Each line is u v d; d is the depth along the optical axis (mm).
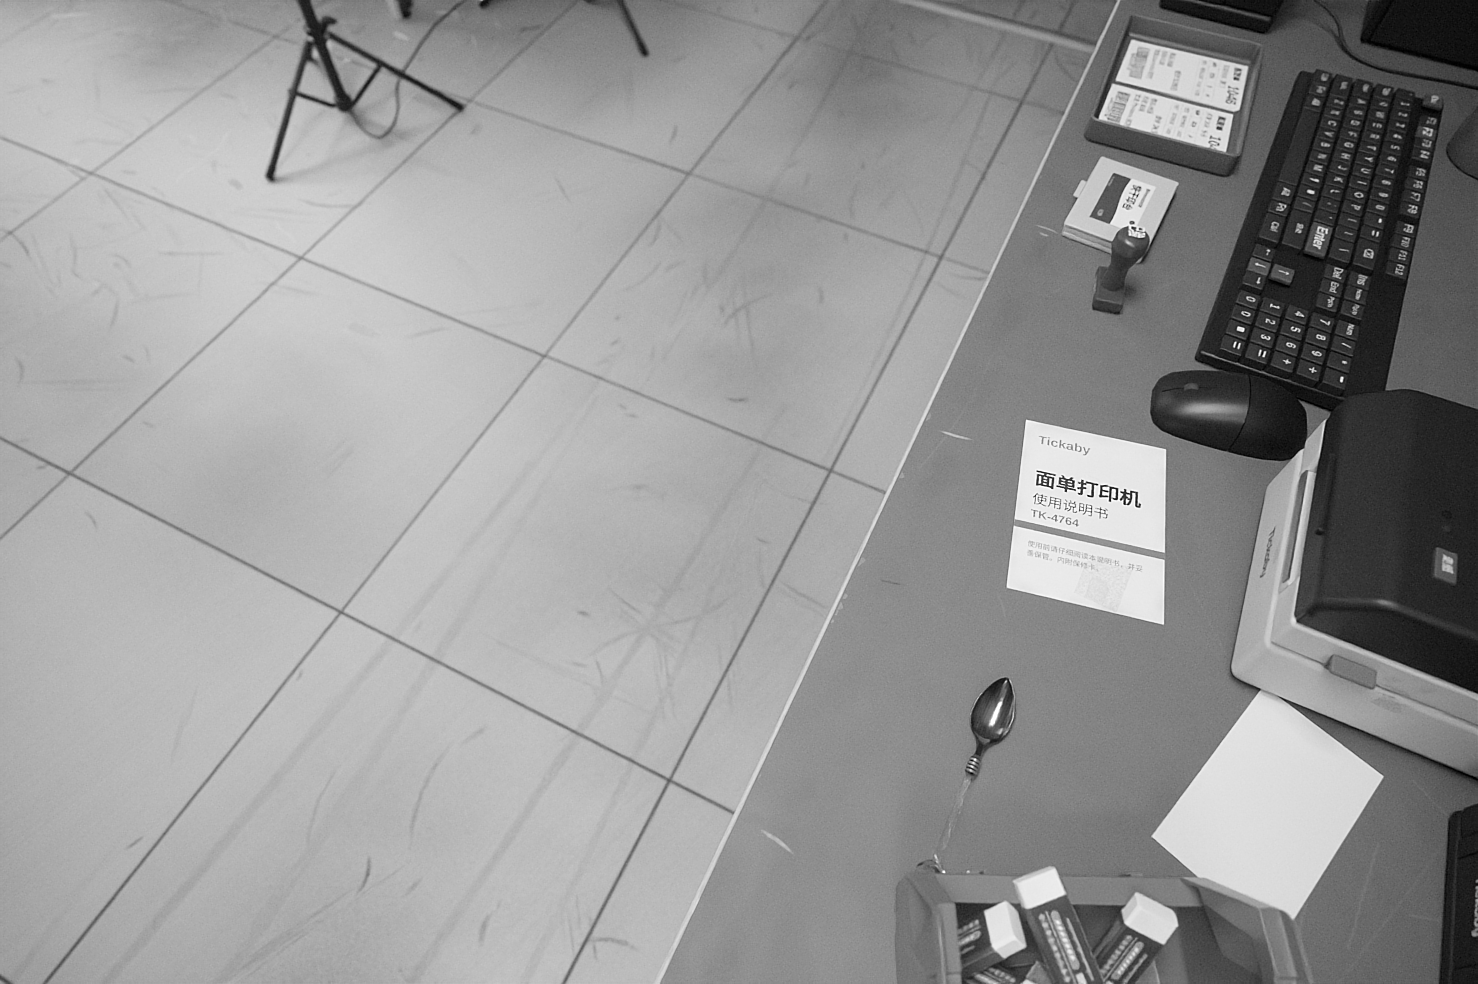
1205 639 600
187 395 1697
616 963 1189
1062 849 528
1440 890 517
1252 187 849
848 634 601
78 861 1253
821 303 1836
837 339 1784
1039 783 548
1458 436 526
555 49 2312
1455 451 520
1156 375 723
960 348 738
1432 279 784
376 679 1398
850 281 1870
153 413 1674
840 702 575
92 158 2067
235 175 2038
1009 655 593
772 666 1413
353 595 1477
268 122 2143
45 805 1293
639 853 1263
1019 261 793
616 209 1987
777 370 1739
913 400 1701
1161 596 616
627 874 1248
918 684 582
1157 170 861
